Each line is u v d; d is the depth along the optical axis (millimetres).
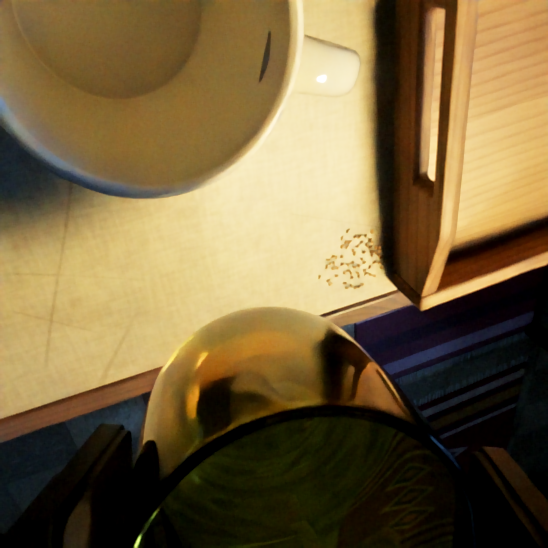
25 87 142
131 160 148
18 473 1477
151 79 203
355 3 223
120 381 286
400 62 239
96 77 196
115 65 196
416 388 1960
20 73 145
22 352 254
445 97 215
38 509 89
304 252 284
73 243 234
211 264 267
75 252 237
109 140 159
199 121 165
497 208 307
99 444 112
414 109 239
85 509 97
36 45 184
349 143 258
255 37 149
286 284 292
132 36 193
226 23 171
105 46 192
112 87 200
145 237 246
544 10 248
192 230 252
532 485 103
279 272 285
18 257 229
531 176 303
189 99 182
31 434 1421
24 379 263
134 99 204
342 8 222
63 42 186
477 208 301
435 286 286
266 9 137
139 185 134
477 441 2339
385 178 278
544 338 1924
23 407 271
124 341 272
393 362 1817
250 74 151
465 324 1851
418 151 251
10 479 1478
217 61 177
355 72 154
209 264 266
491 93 262
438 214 247
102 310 258
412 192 264
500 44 249
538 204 318
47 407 277
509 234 323
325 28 224
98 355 271
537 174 304
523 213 318
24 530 86
